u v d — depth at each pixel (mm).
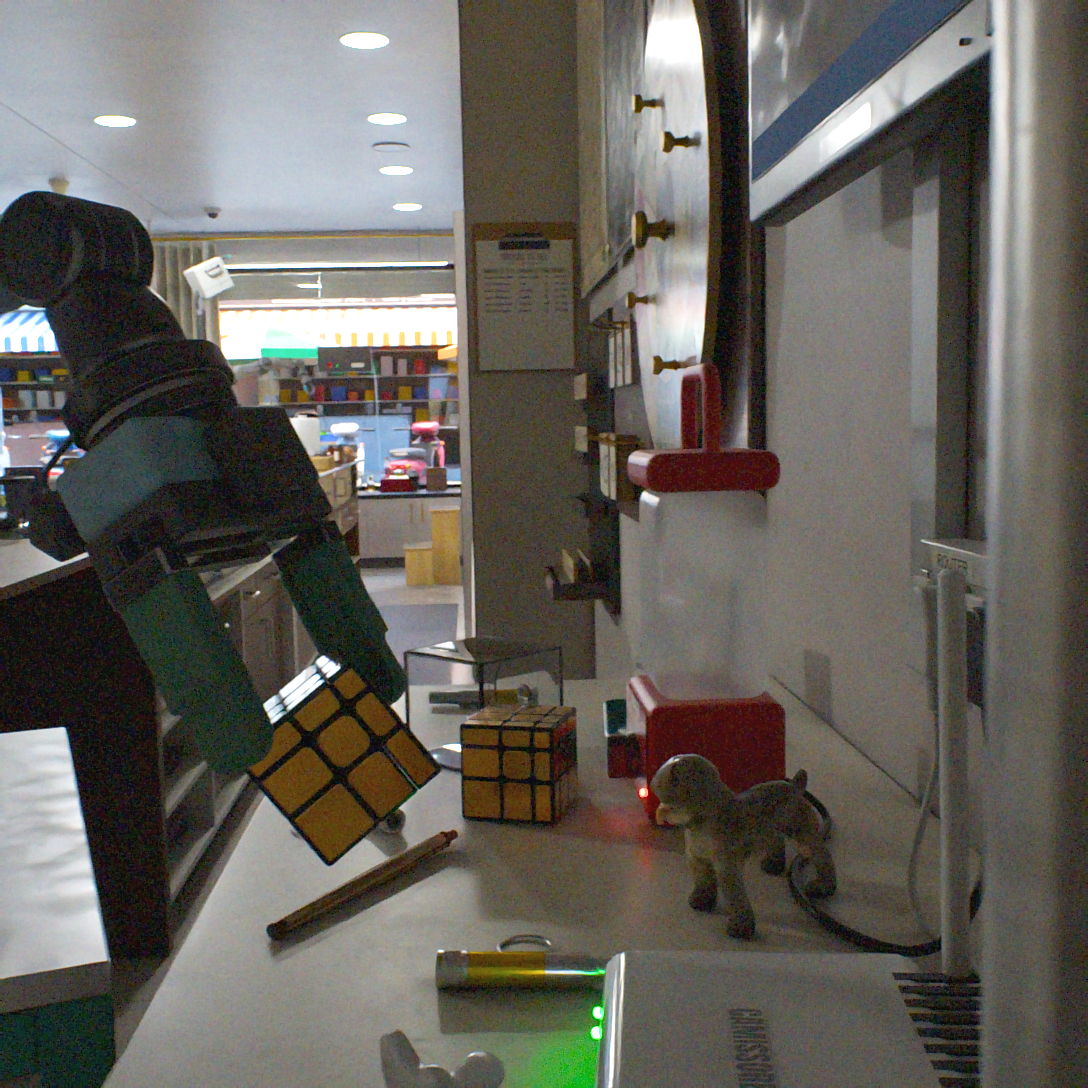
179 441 479
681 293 1310
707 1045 407
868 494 844
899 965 463
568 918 589
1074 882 84
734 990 445
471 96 2740
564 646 2870
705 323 1189
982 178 644
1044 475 84
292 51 4988
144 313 506
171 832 2880
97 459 473
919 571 700
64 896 644
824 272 935
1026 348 84
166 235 9605
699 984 451
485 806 733
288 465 492
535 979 512
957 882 451
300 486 498
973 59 498
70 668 2524
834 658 936
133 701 2538
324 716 476
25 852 712
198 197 8121
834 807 746
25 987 552
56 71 5195
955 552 597
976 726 671
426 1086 379
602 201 2266
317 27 4693
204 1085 447
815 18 716
